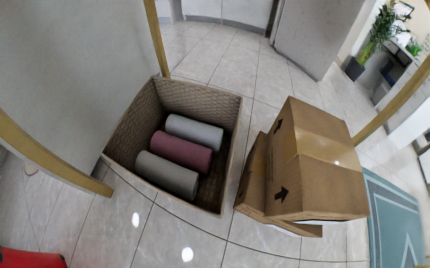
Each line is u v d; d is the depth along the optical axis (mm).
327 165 156
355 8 355
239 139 525
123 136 318
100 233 292
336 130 195
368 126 328
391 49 540
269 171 269
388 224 289
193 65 785
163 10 1176
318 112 214
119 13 294
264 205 256
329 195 133
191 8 1200
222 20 1247
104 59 306
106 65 322
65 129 218
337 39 549
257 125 568
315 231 222
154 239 324
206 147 425
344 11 421
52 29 108
